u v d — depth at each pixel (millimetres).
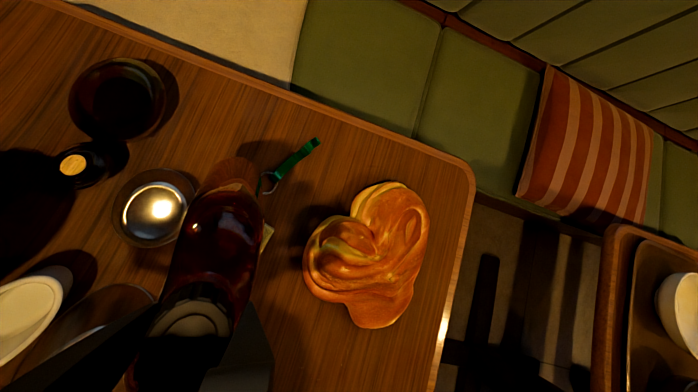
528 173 963
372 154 585
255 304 483
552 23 965
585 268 1588
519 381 1091
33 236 422
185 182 467
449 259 596
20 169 428
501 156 1013
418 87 965
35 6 463
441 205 611
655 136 1263
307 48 874
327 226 510
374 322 504
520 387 1082
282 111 548
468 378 1250
